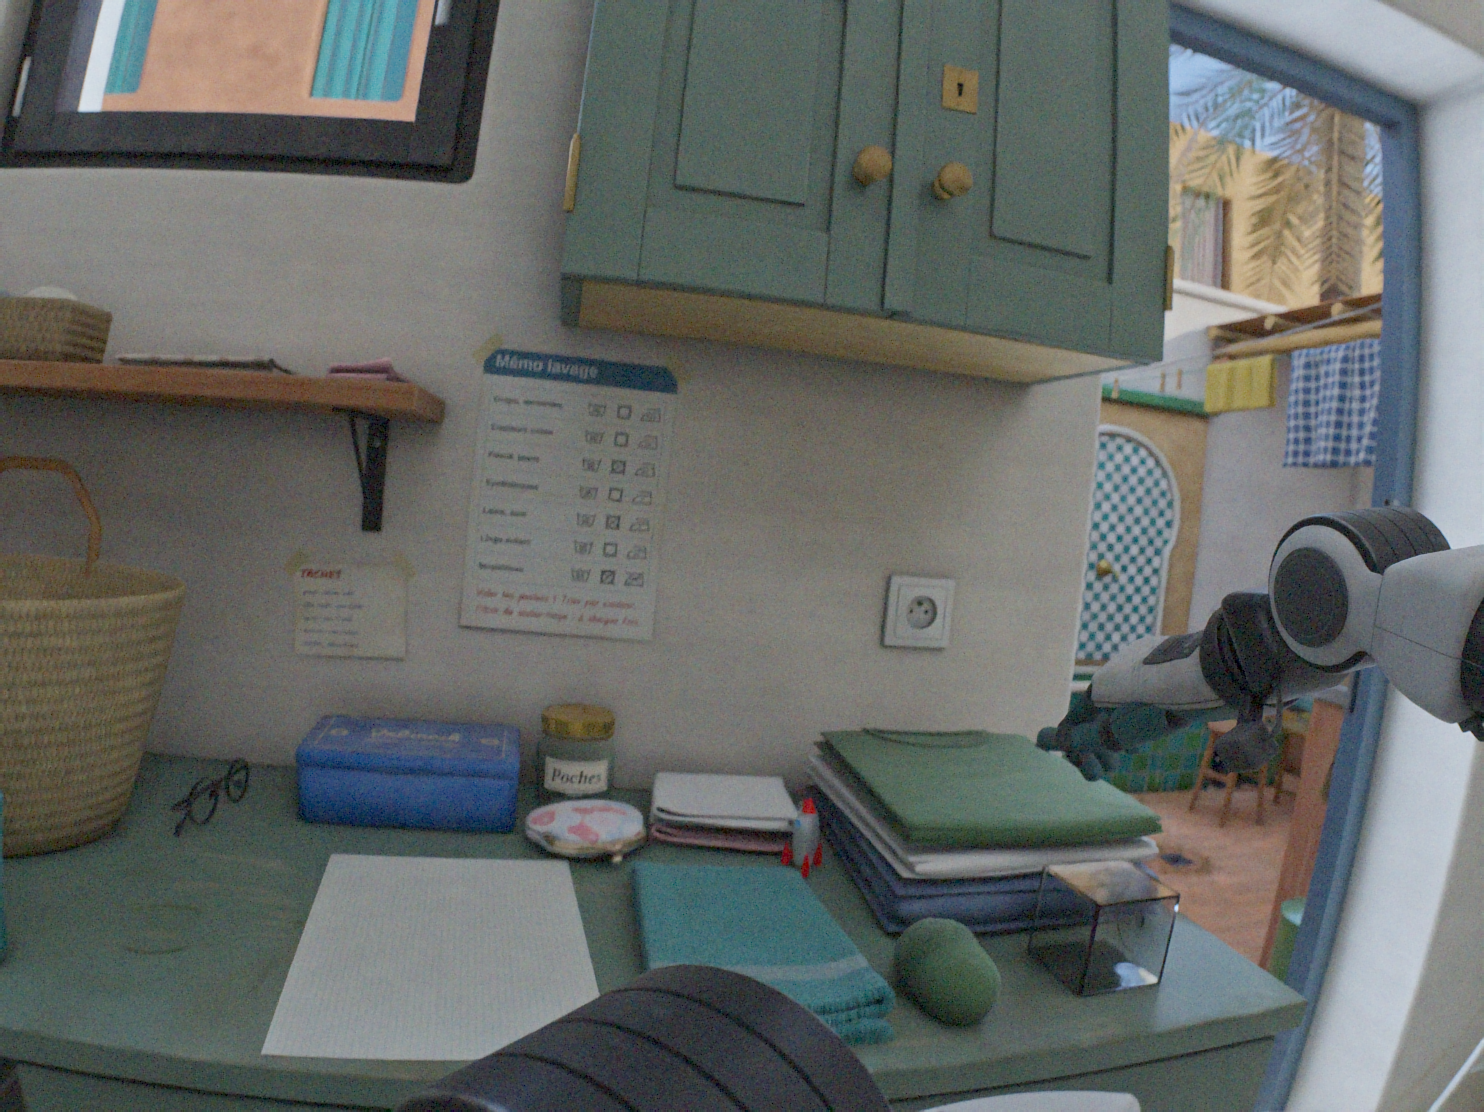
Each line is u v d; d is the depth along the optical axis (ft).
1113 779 13.063
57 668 1.910
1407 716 4.809
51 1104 1.373
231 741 2.998
